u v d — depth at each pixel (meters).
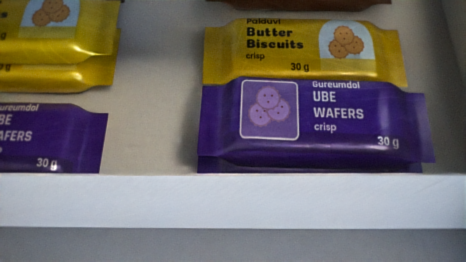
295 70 0.368
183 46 0.405
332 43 0.378
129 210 0.320
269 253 0.328
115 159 0.358
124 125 0.371
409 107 0.340
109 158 0.358
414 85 0.388
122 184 0.300
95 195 0.308
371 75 0.368
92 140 0.353
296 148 0.316
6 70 0.368
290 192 0.306
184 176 0.295
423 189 0.305
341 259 0.326
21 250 0.328
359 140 0.316
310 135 0.318
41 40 0.355
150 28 0.414
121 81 0.389
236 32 0.384
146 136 0.367
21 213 0.324
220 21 0.417
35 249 0.329
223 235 0.334
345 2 0.409
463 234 0.334
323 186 0.302
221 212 0.321
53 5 0.369
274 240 0.332
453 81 0.390
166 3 0.426
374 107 0.327
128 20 0.418
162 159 0.358
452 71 0.394
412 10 0.423
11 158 0.334
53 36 0.356
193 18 0.418
